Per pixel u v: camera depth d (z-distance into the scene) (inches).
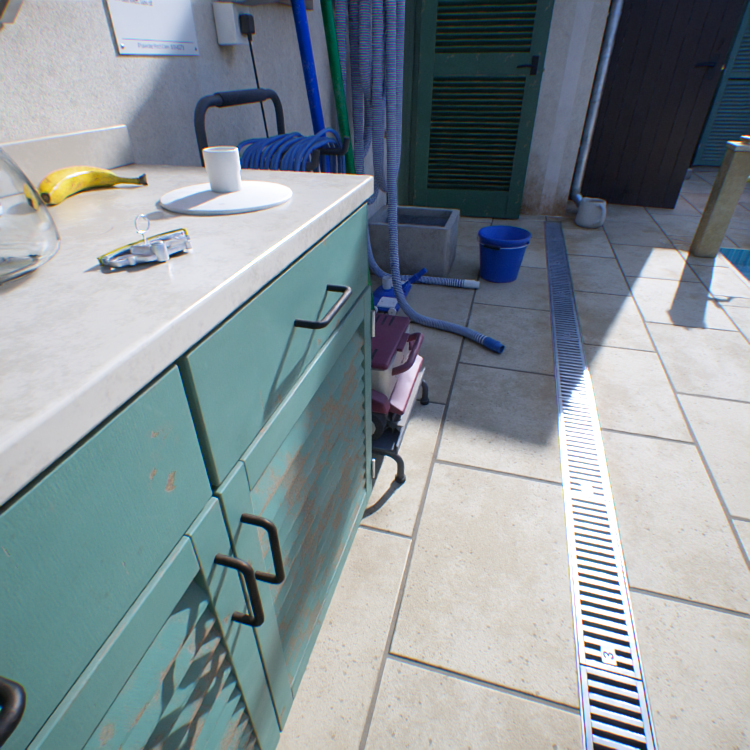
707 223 114.30
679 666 38.53
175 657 17.88
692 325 88.11
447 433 62.89
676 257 118.75
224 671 22.33
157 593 16.06
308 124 69.25
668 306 95.04
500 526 50.22
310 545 32.83
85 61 33.15
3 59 27.99
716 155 205.59
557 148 140.87
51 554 11.72
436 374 74.73
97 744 14.84
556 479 55.77
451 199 148.13
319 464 31.78
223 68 48.16
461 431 63.21
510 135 135.53
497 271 103.74
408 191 151.26
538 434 62.57
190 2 42.05
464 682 37.59
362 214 32.52
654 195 155.39
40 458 10.79
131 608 15.18
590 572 45.63
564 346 81.88
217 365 17.72
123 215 24.69
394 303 93.09
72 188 28.04
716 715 35.63
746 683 37.44
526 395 69.96
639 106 145.42
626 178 156.17
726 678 37.76
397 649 39.71
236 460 20.24
